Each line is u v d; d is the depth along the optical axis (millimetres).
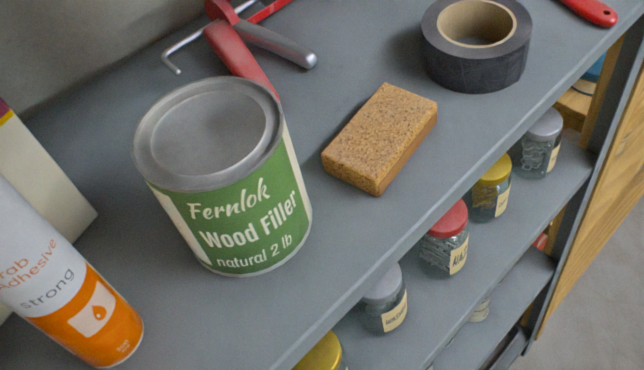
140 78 621
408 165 520
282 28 664
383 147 498
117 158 547
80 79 632
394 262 481
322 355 660
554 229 1262
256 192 386
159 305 445
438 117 557
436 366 1134
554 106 1074
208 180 368
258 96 417
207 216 385
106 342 391
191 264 467
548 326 1726
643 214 1962
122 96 604
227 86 426
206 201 372
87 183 529
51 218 456
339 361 662
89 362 405
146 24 659
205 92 422
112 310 387
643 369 1628
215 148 386
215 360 414
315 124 561
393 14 669
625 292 1782
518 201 921
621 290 1787
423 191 500
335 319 447
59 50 598
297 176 435
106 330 386
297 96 588
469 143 533
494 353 1560
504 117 552
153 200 512
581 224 1182
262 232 419
